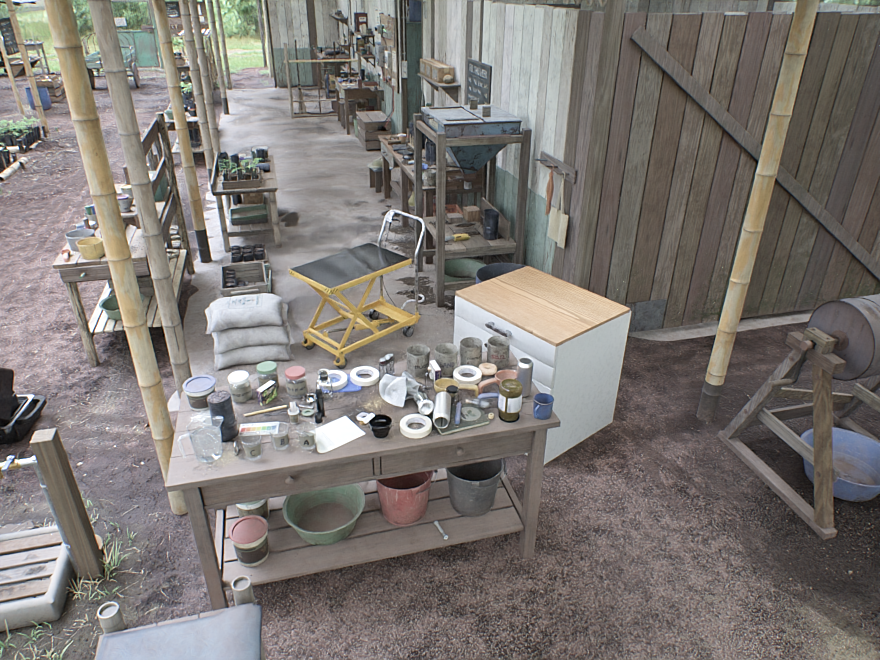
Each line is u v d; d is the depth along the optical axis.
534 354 3.283
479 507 2.875
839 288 5.090
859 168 4.579
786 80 2.934
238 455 2.363
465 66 6.231
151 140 4.771
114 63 3.077
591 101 3.936
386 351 4.583
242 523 2.668
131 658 1.566
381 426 2.499
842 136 4.404
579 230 4.300
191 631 1.631
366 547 2.750
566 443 3.594
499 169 5.654
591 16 3.816
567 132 4.299
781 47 3.967
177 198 5.413
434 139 4.695
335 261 4.402
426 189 5.603
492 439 2.569
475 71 5.911
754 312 4.972
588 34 3.878
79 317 4.193
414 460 2.514
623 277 4.485
